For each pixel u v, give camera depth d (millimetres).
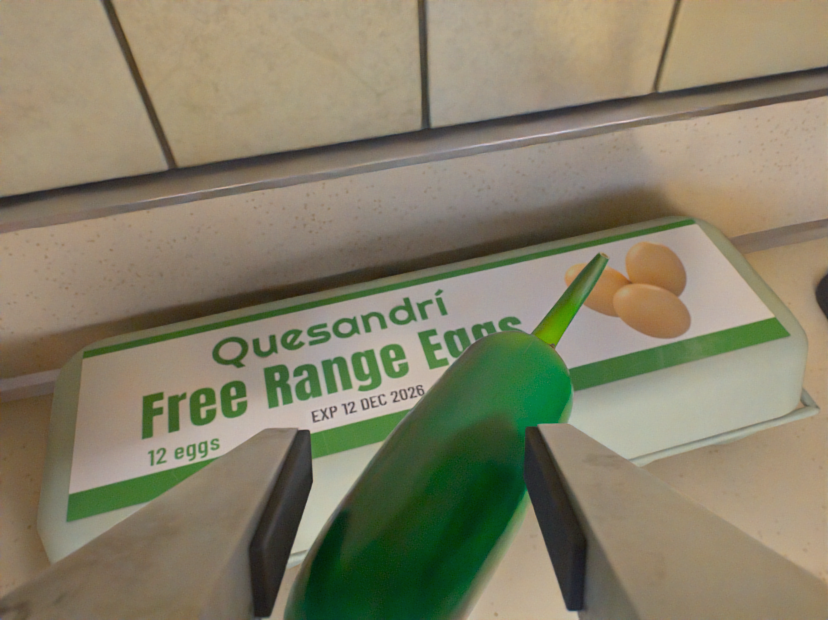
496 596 252
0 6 210
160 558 66
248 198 274
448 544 90
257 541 74
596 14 262
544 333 154
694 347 243
